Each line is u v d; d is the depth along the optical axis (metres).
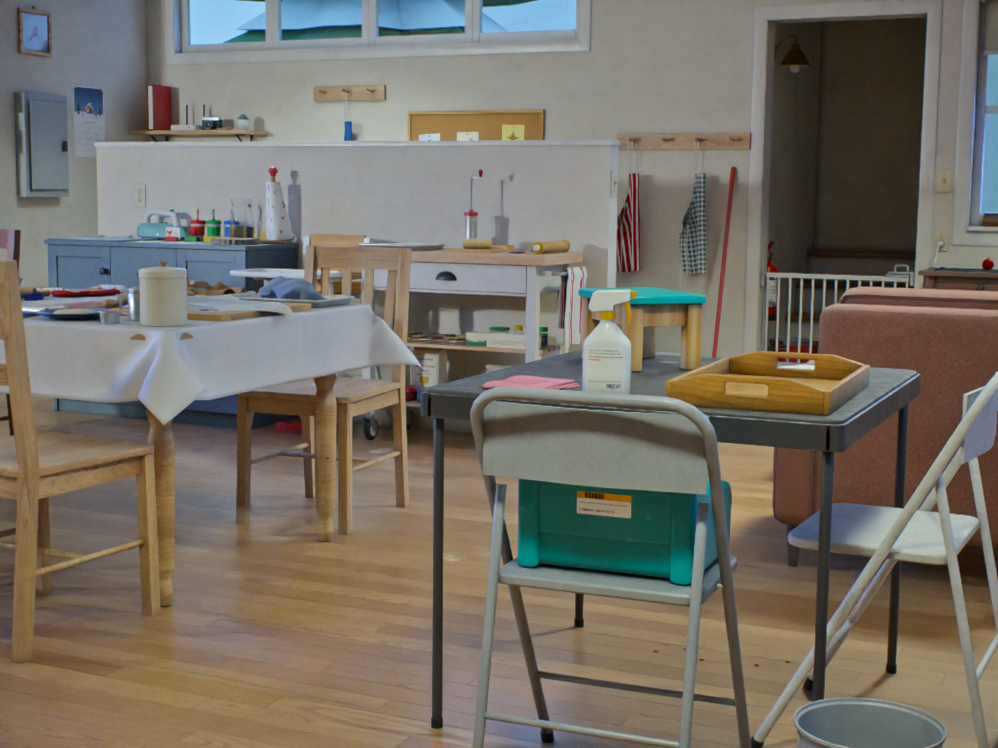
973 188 7.349
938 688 3.302
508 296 6.576
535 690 2.871
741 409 2.689
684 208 7.938
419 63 8.534
